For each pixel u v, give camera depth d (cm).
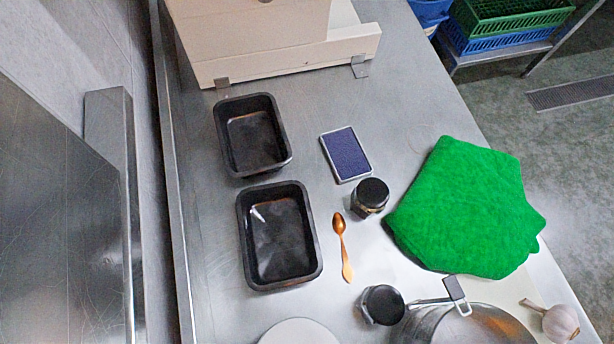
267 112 62.1
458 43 153.9
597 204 152.5
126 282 24.1
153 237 41.3
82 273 19.0
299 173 57.6
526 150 163.3
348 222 54.2
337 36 61.5
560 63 190.0
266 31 55.1
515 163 59.0
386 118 63.5
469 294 50.2
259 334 46.5
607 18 208.9
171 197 44.1
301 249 51.8
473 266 49.0
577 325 45.0
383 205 49.3
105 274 21.5
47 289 16.0
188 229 44.6
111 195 24.8
